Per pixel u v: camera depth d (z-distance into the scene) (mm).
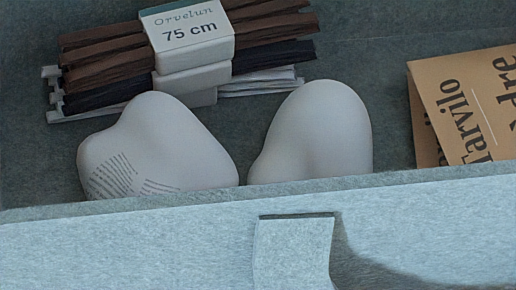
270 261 413
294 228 407
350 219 413
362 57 564
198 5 525
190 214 399
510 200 416
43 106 544
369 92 553
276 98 550
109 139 507
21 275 415
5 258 406
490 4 568
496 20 573
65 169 526
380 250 431
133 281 427
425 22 569
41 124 539
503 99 520
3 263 409
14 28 544
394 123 543
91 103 522
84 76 507
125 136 506
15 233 395
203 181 494
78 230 398
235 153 532
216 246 416
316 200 402
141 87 525
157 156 496
